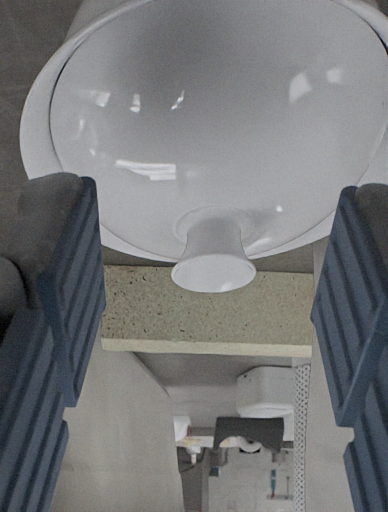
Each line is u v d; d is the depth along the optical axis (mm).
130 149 102
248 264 116
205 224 117
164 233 128
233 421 1039
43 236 70
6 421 52
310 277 308
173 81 90
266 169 103
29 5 136
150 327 302
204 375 625
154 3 85
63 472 282
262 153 100
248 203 113
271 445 1030
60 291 68
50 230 71
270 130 95
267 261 294
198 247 116
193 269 129
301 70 89
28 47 149
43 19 140
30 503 60
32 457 60
